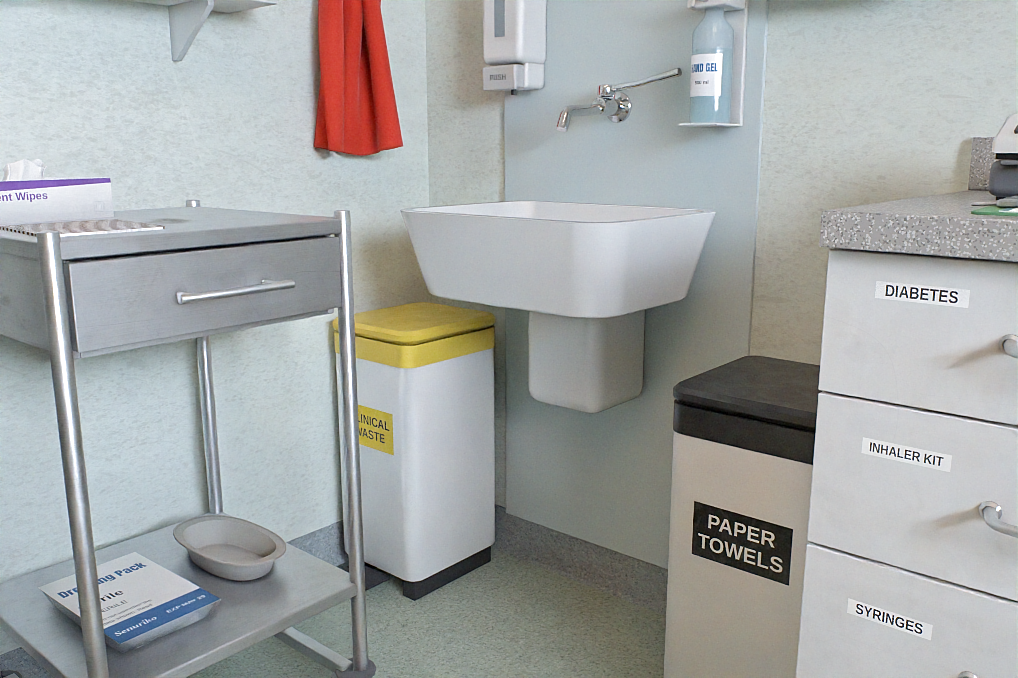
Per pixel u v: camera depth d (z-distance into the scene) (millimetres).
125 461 1638
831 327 949
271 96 1769
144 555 1527
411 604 1894
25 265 1097
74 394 1039
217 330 1196
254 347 1819
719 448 1335
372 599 1915
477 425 1961
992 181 1086
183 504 1742
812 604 1015
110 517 1630
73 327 1034
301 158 1843
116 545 1565
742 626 1358
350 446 1382
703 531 1377
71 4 1455
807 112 1505
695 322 1700
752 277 1610
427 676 1636
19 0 1395
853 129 1459
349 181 1947
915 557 929
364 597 1445
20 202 1248
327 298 1306
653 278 1486
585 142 1800
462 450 1934
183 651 1235
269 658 1692
